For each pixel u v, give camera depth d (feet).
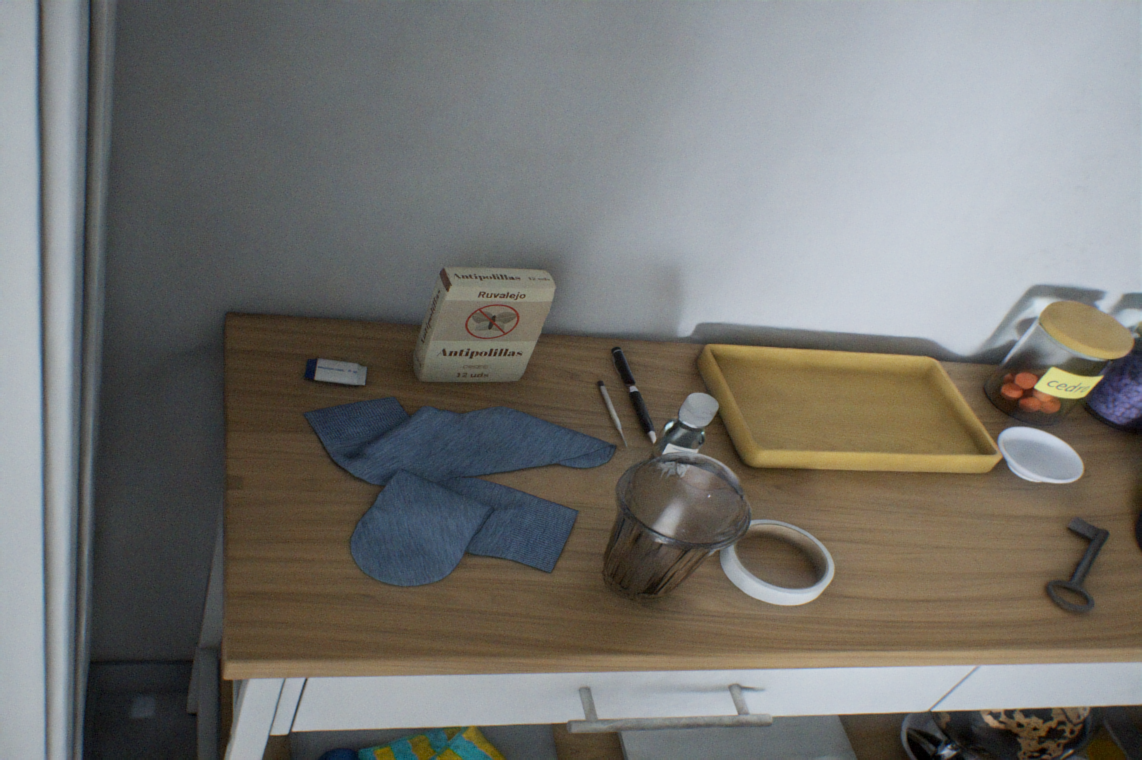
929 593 3.454
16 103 1.178
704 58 3.285
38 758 2.224
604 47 3.208
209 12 2.951
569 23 3.135
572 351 3.932
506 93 3.271
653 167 3.553
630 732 4.954
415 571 3.052
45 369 1.487
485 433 3.510
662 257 3.846
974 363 4.538
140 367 3.855
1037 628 3.450
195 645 4.952
